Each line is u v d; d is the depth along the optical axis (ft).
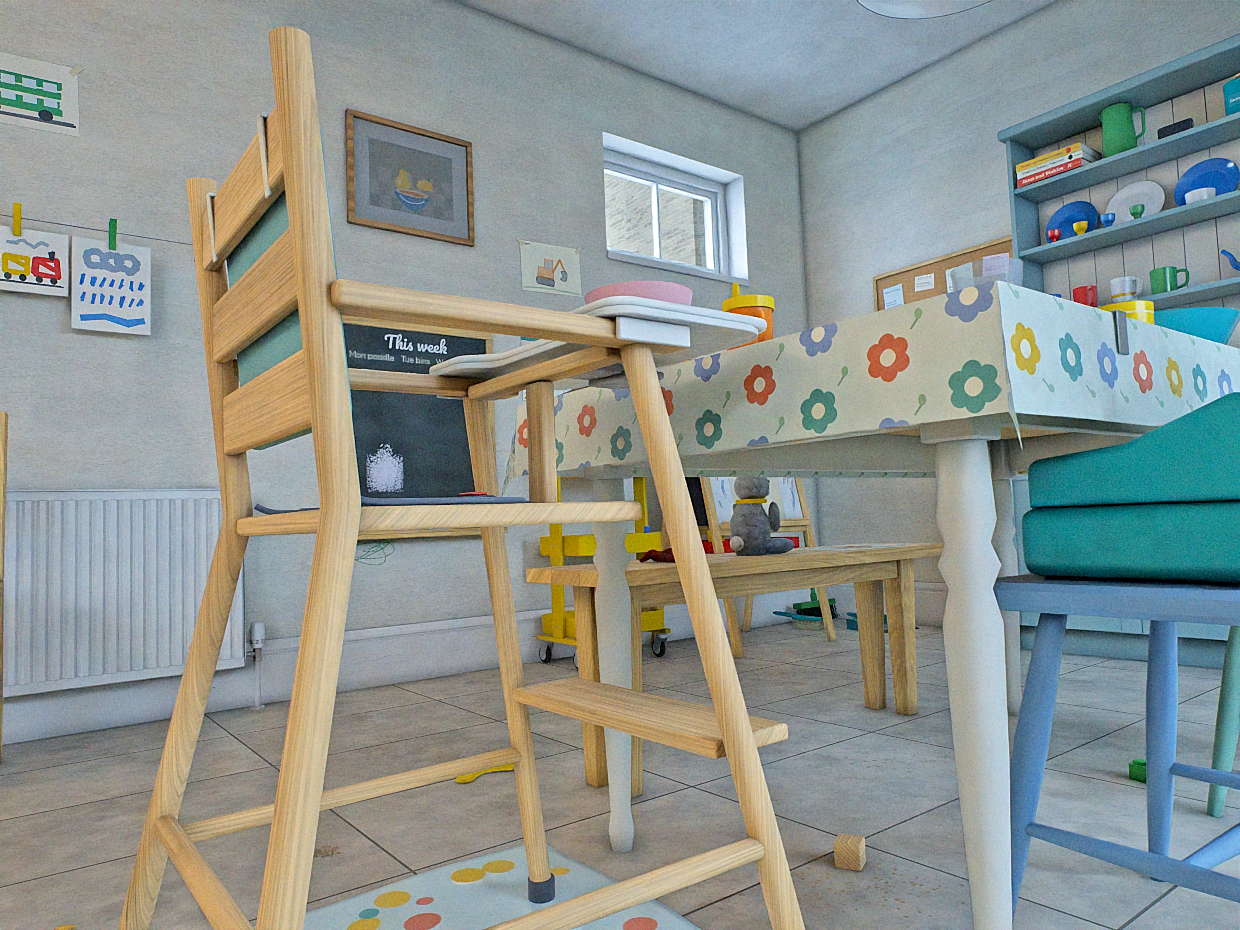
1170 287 9.722
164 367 8.511
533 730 7.209
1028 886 3.892
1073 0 11.242
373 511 2.185
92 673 7.626
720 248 14.258
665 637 10.733
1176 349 3.345
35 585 7.418
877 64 12.869
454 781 5.843
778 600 13.710
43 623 7.419
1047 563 3.132
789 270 14.631
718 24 11.667
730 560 5.851
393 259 10.123
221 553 2.929
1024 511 10.159
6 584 7.289
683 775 5.780
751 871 4.173
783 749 6.328
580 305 11.791
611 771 4.509
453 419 10.405
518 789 3.852
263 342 2.631
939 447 2.965
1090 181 10.752
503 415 10.892
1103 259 10.795
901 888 3.922
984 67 12.237
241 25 9.238
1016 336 2.543
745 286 13.911
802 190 14.944
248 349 2.775
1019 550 10.203
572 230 11.806
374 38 10.192
